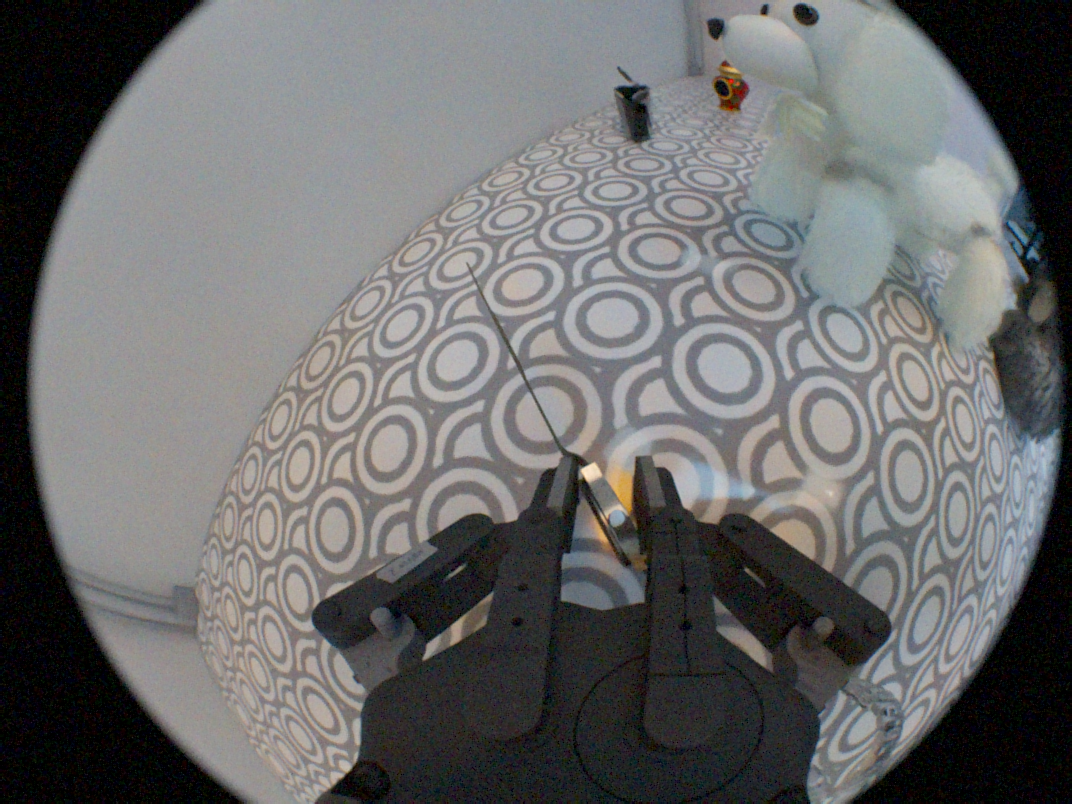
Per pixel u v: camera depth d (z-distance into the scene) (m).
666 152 0.284
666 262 0.198
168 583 0.119
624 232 0.222
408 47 0.160
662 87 0.493
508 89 0.282
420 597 0.060
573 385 0.171
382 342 0.229
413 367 0.207
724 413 0.143
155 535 0.116
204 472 0.186
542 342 0.189
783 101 0.094
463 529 0.080
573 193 0.268
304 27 0.070
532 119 0.342
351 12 0.087
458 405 0.183
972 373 0.080
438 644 0.118
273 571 0.154
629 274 0.200
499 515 0.147
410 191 0.279
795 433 0.127
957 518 0.055
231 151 0.106
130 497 0.090
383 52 0.147
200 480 0.182
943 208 0.053
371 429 0.191
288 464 0.198
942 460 0.078
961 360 0.090
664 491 0.098
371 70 0.155
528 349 0.189
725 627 0.095
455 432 0.175
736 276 0.179
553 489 0.100
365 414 0.199
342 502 0.170
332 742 0.075
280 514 0.178
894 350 0.122
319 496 0.177
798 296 0.161
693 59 0.544
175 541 0.144
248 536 0.175
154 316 0.105
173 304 0.121
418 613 0.059
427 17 0.142
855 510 0.097
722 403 0.145
